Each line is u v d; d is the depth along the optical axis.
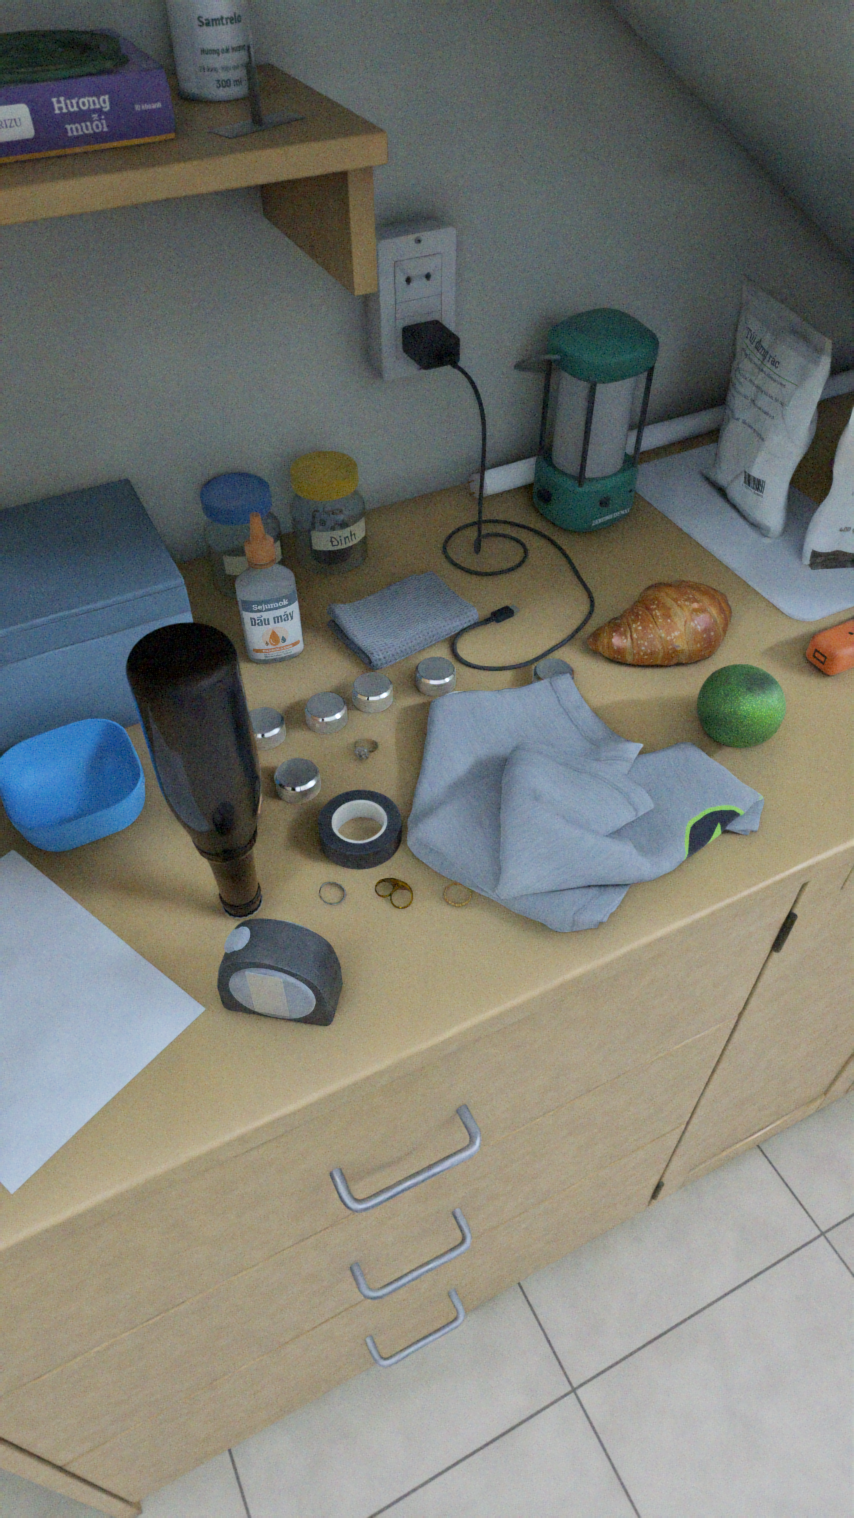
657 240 0.970
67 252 0.738
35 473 0.839
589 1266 1.275
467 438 1.025
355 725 0.801
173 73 0.693
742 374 0.937
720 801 0.712
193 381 0.849
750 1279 1.263
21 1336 0.627
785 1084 1.180
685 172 0.933
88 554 0.753
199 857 0.708
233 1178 0.614
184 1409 0.908
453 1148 0.767
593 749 0.743
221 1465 1.132
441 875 0.695
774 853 0.706
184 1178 0.573
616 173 0.901
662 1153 1.103
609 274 0.970
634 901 0.678
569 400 0.913
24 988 0.635
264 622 0.819
